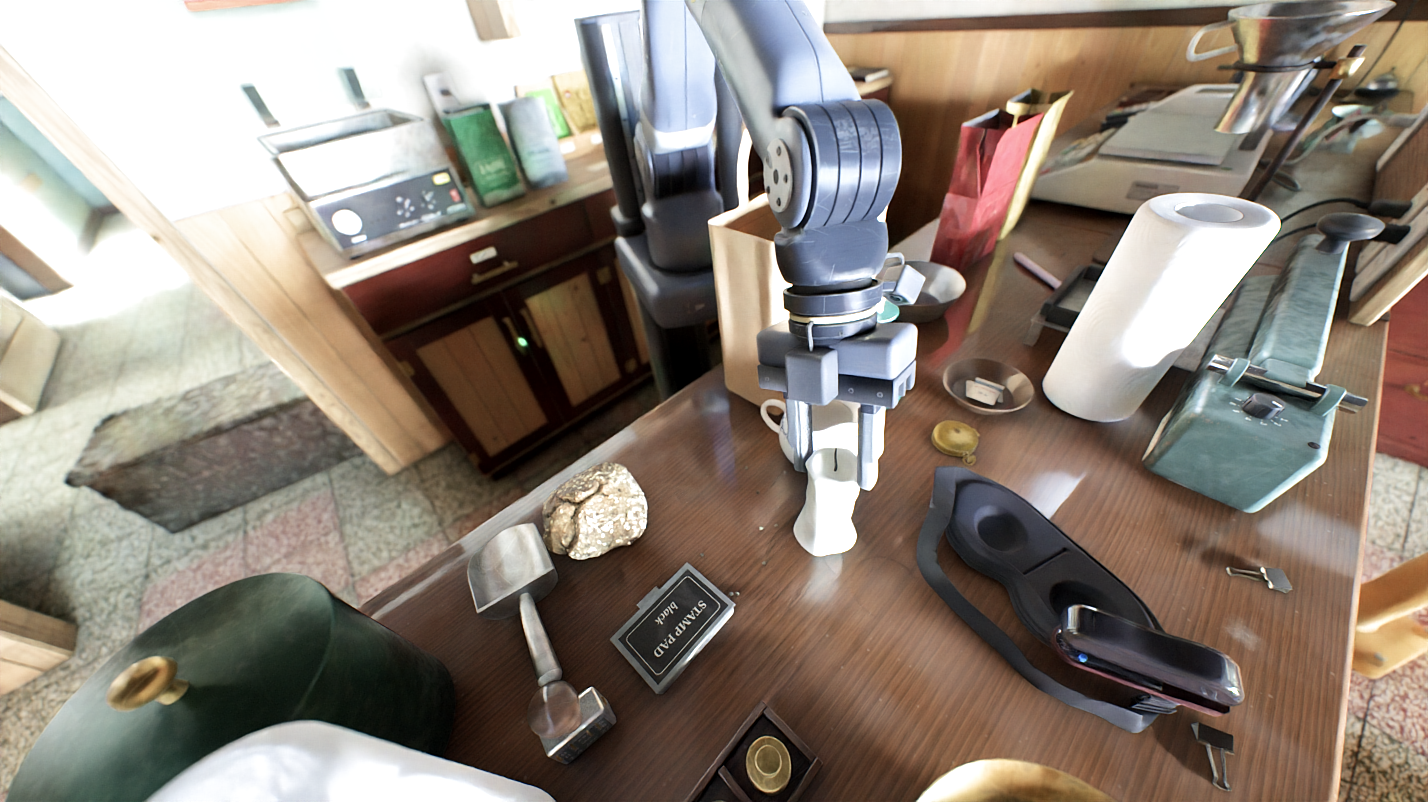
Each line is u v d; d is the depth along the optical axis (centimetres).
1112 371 48.0
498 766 34.3
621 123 81.1
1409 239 56.2
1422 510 132.8
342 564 154.7
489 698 37.8
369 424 168.0
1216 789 29.7
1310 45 54.0
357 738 17.7
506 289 137.0
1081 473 48.0
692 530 47.5
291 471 181.7
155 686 23.0
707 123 60.9
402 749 20.3
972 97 200.4
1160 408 53.3
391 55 127.8
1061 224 89.4
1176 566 40.2
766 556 44.6
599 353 173.4
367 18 121.4
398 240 113.6
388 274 114.3
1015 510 43.3
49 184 456.7
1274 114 77.5
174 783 16.1
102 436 161.4
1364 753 96.6
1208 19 144.7
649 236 78.2
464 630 42.1
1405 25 122.7
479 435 154.2
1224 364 42.4
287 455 177.6
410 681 32.8
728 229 45.4
